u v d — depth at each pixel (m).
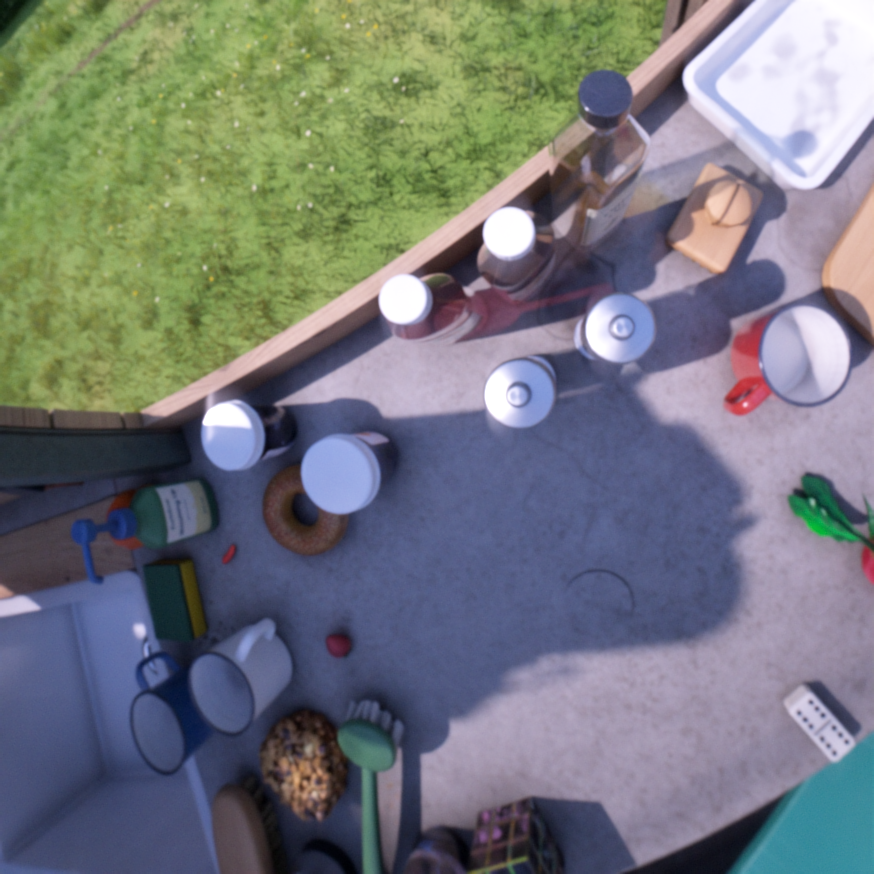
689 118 0.438
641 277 0.378
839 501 0.182
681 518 0.238
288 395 0.453
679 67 0.447
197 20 3.434
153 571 0.336
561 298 0.403
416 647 0.246
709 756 0.114
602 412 0.324
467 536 0.301
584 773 0.135
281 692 0.233
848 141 0.301
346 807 0.157
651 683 0.164
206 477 0.421
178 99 2.879
